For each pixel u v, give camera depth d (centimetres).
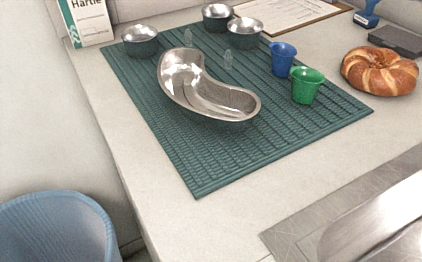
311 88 41.1
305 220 31.3
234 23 56.3
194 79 48.2
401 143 39.0
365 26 60.9
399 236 47.9
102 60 54.4
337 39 58.5
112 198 97.5
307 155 37.8
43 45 60.7
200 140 39.4
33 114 68.2
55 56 63.1
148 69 50.9
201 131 40.5
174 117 42.6
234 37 53.6
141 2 64.2
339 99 44.9
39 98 66.7
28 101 65.9
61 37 61.4
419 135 39.9
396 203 38.6
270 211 32.3
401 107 44.0
